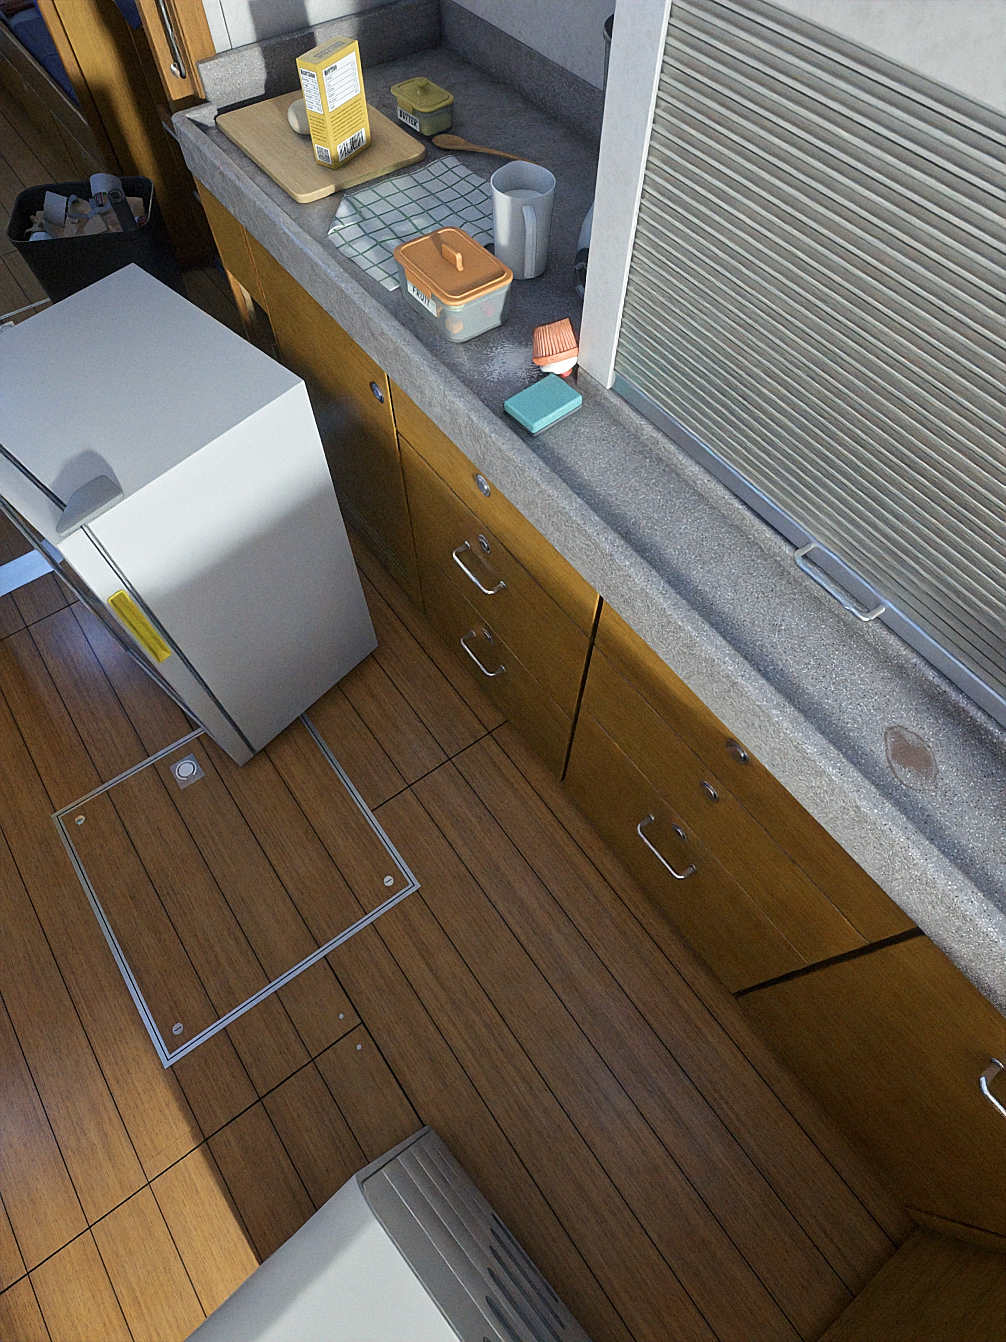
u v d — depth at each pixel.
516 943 1.579
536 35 1.409
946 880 0.711
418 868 1.655
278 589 1.458
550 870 1.655
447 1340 0.597
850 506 0.808
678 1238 1.329
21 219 2.075
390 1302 0.609
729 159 0.706
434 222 1.293
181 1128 1.408
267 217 1.269
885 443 0.730
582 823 1.708
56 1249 1.313
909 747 0.811
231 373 1.193
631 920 1.603
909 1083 1.024
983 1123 0.912
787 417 0.815
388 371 1.186
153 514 1.115
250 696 1.606
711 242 0.774
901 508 0.755
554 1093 1.442
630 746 1.219
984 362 0.611
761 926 1.164
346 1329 0.600
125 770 1.764
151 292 1.295
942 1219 1.183
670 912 1.511
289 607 1.521
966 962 0.743
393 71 1.574
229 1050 1.475
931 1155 1.088
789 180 0.667
